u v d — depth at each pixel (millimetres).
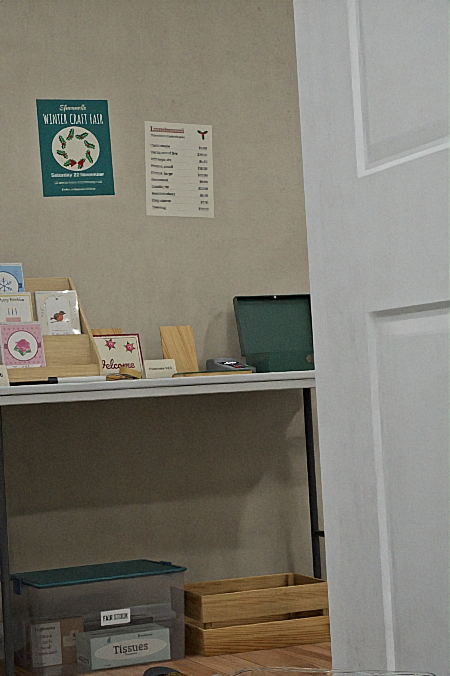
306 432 4225
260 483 4308
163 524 4172
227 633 3811
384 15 1938
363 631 2059
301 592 3892
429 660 1893
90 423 4096
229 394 4282
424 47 1845
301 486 4365
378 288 1978
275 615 4141
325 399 2230
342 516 2106
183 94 4275
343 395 2088
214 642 3797
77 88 4137
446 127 1809
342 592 2180
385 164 1960
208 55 4317
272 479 4326
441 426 1842
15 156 4049
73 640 3791
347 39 2035
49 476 4037
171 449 4195
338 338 2096
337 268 2091
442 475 1844
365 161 2015
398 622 1968
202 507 4226
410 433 1916
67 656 3622
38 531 4015
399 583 1960
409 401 1915
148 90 4229
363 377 2029
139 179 4201
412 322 1909
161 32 4257
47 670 3705
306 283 4411
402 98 1902
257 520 4297
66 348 3820
